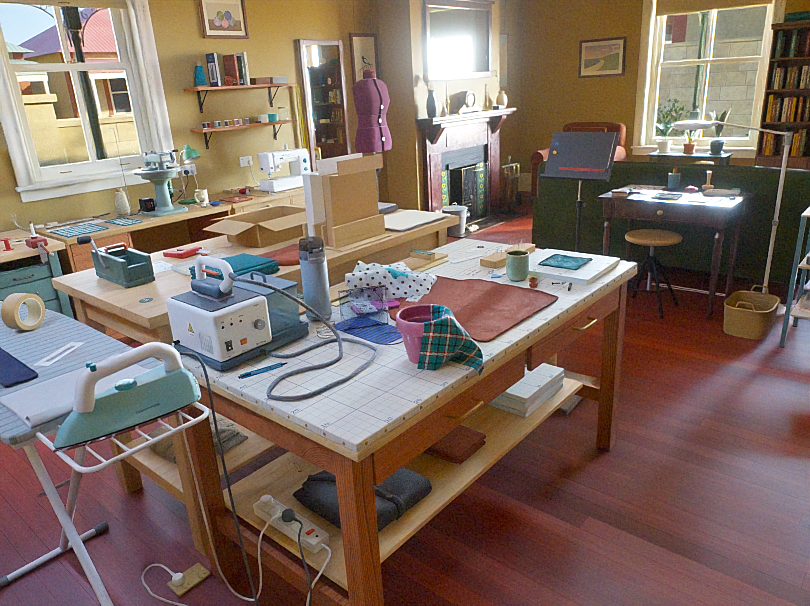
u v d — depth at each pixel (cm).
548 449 255.5
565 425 272.1
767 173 383.0
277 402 141.8
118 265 197.5
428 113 580.2
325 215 229.5
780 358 321.5
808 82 565.6
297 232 252.9
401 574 195.1
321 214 237.1
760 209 388.6
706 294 416.9
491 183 691.1
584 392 253.9
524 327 175.6
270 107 504.3
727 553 195.8
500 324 177.3
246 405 148.5
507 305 191.5
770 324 347.3
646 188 408.0
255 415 153.0
